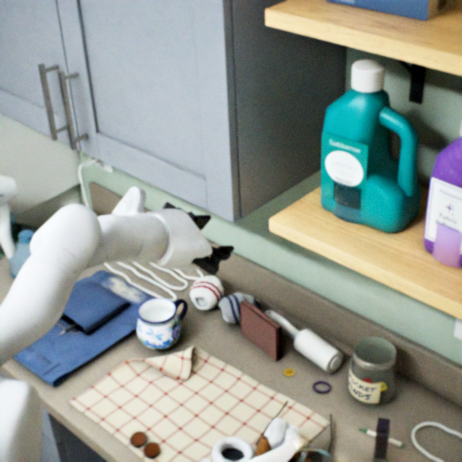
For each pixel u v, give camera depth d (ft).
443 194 3.665
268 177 4.313
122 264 6.461
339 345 5.537
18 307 2.937
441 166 3.625
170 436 4.885
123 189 6.819
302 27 3.496
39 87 5.093
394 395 5.102
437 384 5.051
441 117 4.201
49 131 5.204
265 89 4.011
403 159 3.919
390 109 3.877
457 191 3.596
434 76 4.118
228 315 5.664
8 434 2.490
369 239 4.046
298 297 5.671
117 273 6.374
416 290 3.720
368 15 3.462
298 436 4.368
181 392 5.207
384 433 4.445
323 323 5.601
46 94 4.769
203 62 3.820
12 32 5.028
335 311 5.449
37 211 7.081
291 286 5.671
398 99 4.349
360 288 5.253
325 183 4.183
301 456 4.217
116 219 3.619
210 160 4.124
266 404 5.079
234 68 3.781
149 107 4.340
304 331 5.426
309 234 4.110
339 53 4.400
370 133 3.907
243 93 3.889
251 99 3.954
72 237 3.276
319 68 4.305
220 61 3.732
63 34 4.574
